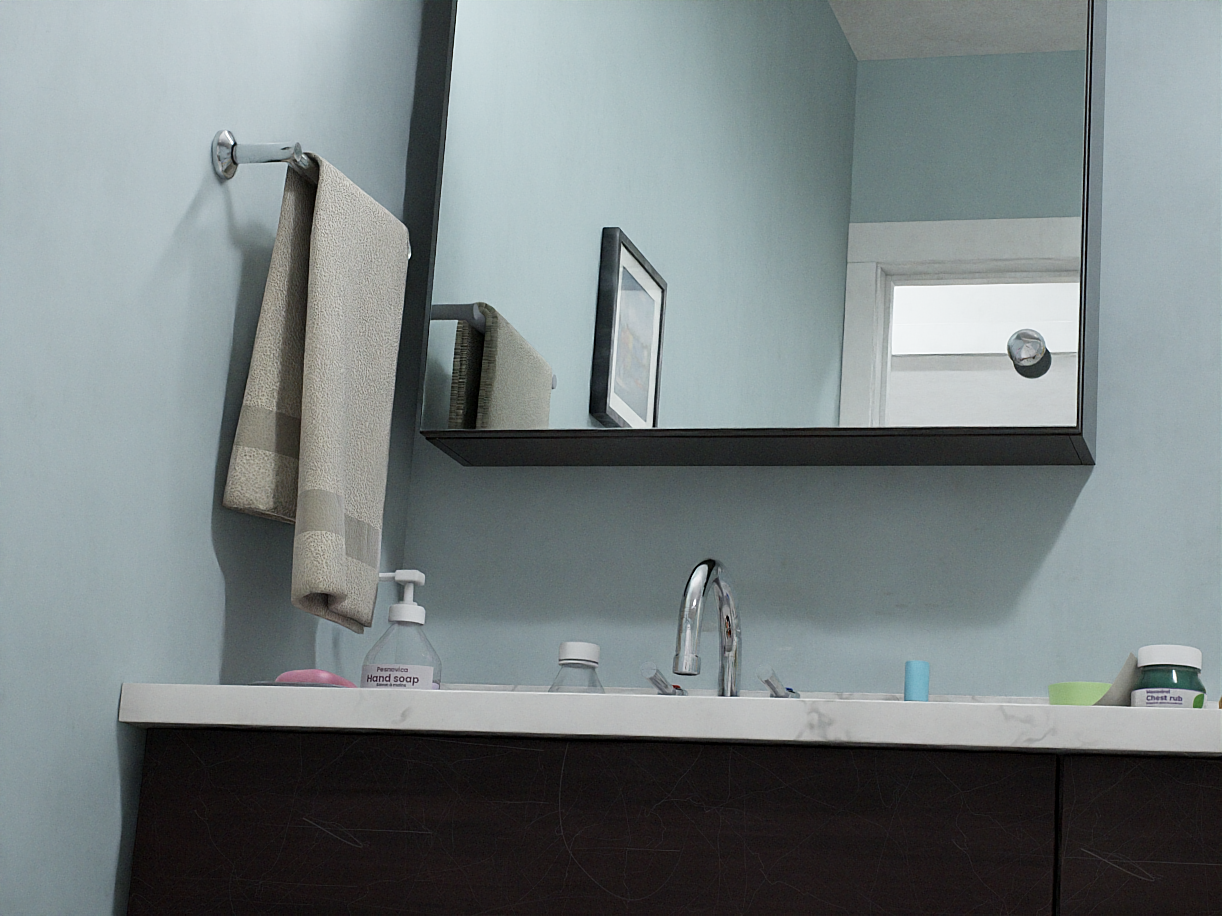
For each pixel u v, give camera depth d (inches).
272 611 90.06
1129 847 70.60
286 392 86.28
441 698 76.31
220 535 86.09
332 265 86.81
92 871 77.58
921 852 72.11
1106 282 96.91
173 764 78.97
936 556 96.13
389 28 100.76
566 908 74.50
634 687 98.10
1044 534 95.22
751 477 98.86
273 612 90.14
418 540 102.00
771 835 73.38
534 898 74.83
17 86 73.51
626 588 99.15
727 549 98.42
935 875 71.85
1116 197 97.60
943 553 96.09
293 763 77.90
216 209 85.89
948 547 96.09
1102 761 71.36
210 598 85.35
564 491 100.82
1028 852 71.30
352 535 88.81
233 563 87.05
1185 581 93.40
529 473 101.40
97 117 78.03
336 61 95.69
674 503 99.46
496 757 76.19
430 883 75.80
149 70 81.30
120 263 79.40
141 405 80.69
